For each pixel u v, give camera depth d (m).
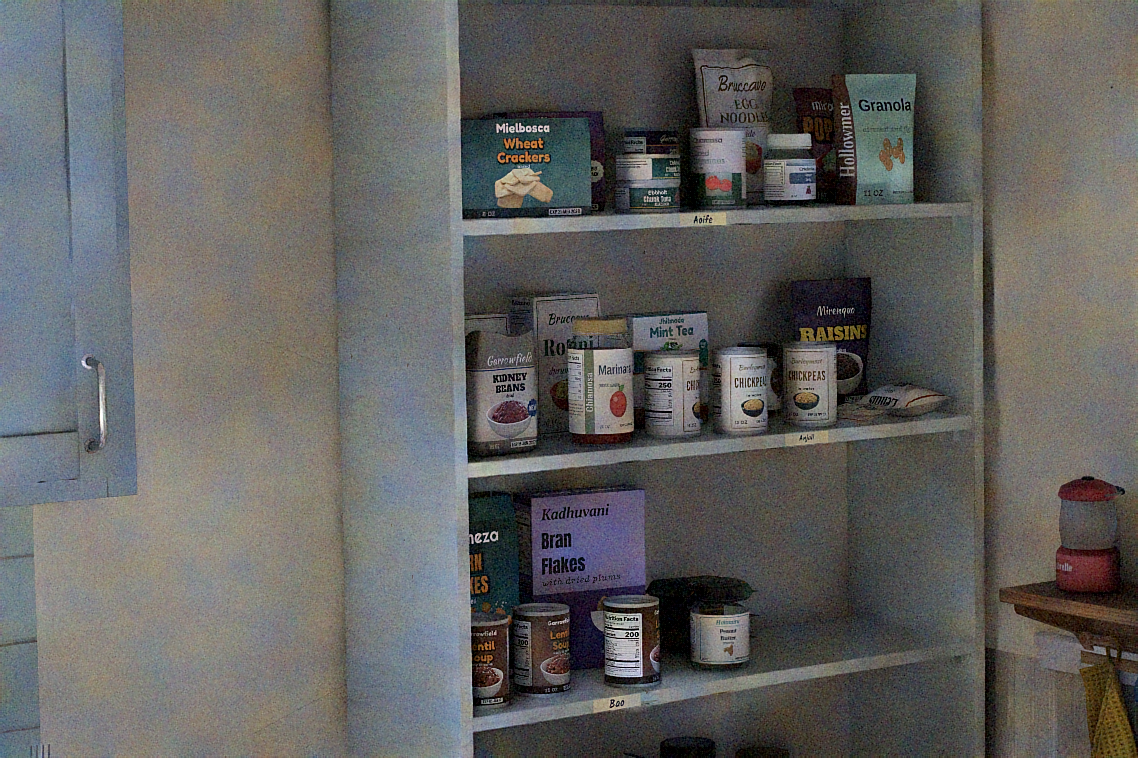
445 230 3.445
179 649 3.600
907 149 3.887
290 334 3.664
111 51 3.165
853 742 4.209
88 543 3.519
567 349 3.766
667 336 3.854
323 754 3.731
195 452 3.596
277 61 3.628
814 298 4.029
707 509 4.038
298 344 3.671
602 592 3.812
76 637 3.518
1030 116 3.882
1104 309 3.788
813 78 4.099
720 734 4.077
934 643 3.955
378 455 3.614
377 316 3.594
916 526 4.060
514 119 3.534
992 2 3.930
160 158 3.543
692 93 3.977
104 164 3.148
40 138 3.111
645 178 3.644
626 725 3.980
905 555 4.084
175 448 3.580
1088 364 3.820
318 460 3.699
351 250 3.638
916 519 4.059
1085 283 3.815
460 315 3.452
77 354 3.143
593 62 3.877
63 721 3.515
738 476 4.066
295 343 3.669
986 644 4.025
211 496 3.613
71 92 3.120
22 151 3.100
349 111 3.620
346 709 3.747
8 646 3.464
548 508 3.768
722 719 4.077
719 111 3.901
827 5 4.001
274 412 3.657
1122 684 3.805
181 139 3.558
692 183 3.751
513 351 3.560
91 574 3.524
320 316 3.687
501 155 3.531
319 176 3.673
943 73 3.951
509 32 3.797
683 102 3.969
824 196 3.987
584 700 3.599
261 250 3.632
